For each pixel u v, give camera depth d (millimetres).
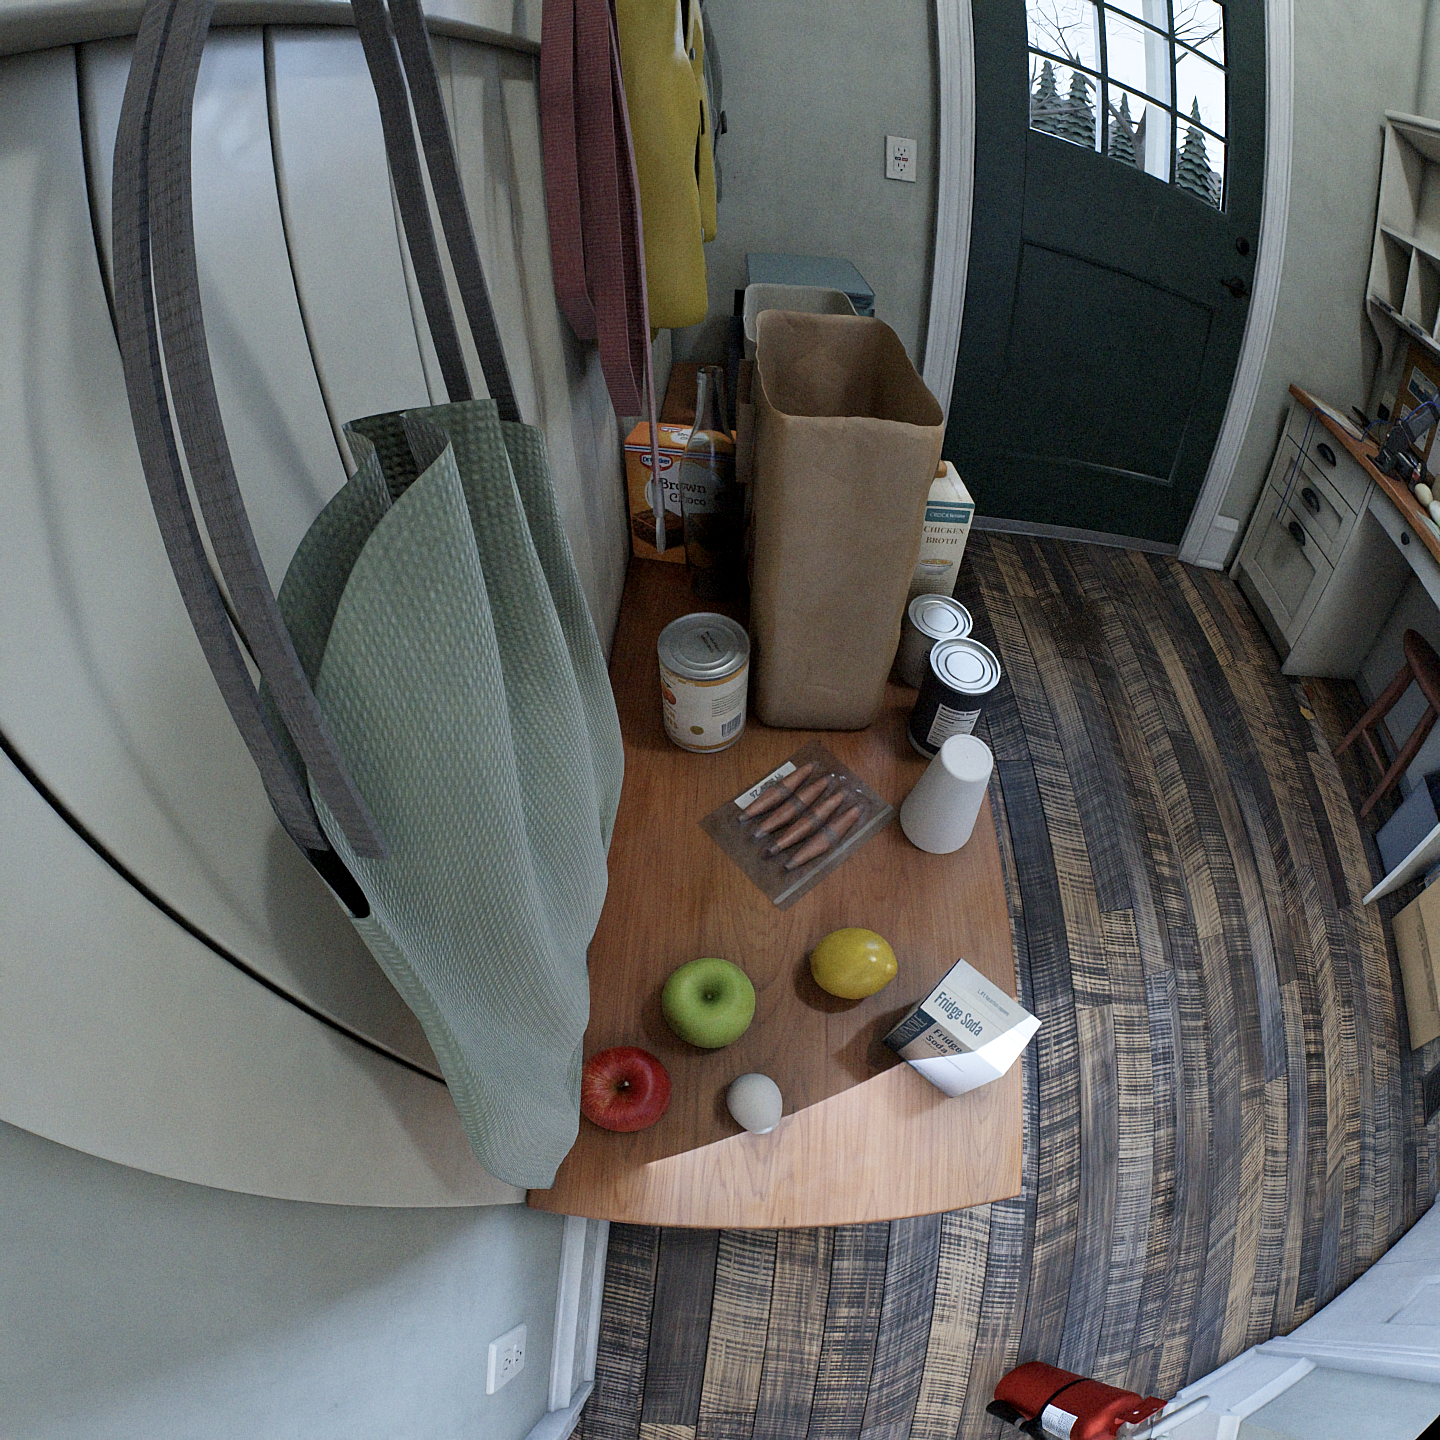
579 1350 505
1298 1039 676
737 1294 627
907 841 635
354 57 136
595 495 694
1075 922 988
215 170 104
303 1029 190
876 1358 505
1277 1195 448
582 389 603
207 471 78
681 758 715
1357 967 712
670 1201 418
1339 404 1045
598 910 384
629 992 550
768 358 695
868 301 968
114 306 92
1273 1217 414
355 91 150
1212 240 895
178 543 86
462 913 187
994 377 1390
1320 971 755
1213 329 1093
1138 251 1017
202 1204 112
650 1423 438
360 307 213
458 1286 283
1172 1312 374
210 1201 117
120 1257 62
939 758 575
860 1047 502
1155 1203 575
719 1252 682
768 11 758
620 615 864
